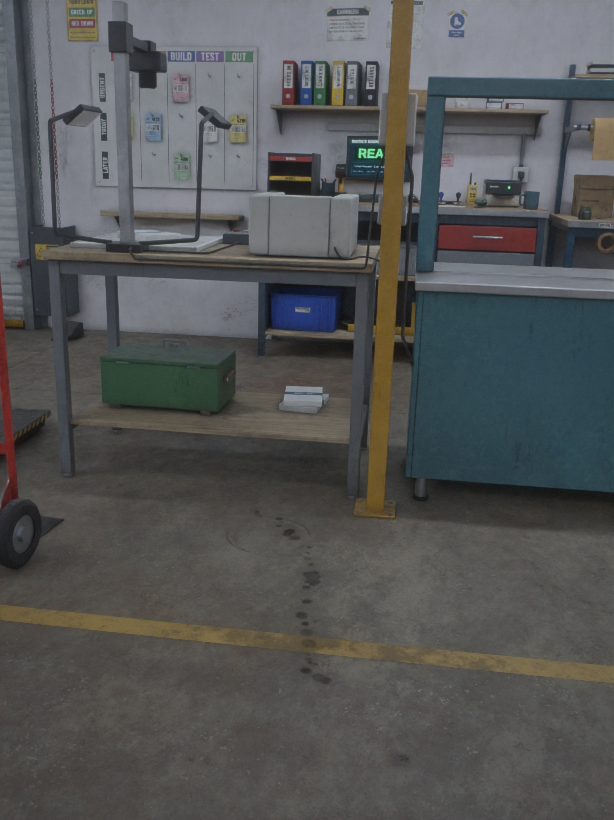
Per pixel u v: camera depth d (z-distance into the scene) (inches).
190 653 76.51
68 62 199.78
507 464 108.00
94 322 218.24
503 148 191.35
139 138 201.87
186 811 57.83
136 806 58.15
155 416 118.51
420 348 105.22
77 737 64.95
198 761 62.72
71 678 72.33
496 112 181.24
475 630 81.51
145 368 119.02
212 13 191.88
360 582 90.35
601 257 195.20
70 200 209.63
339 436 111.90
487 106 183.55
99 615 82.39
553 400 104.69
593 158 171.30
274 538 100.38
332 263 102.90
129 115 104.02
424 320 104.10
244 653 76.74
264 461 126.05
